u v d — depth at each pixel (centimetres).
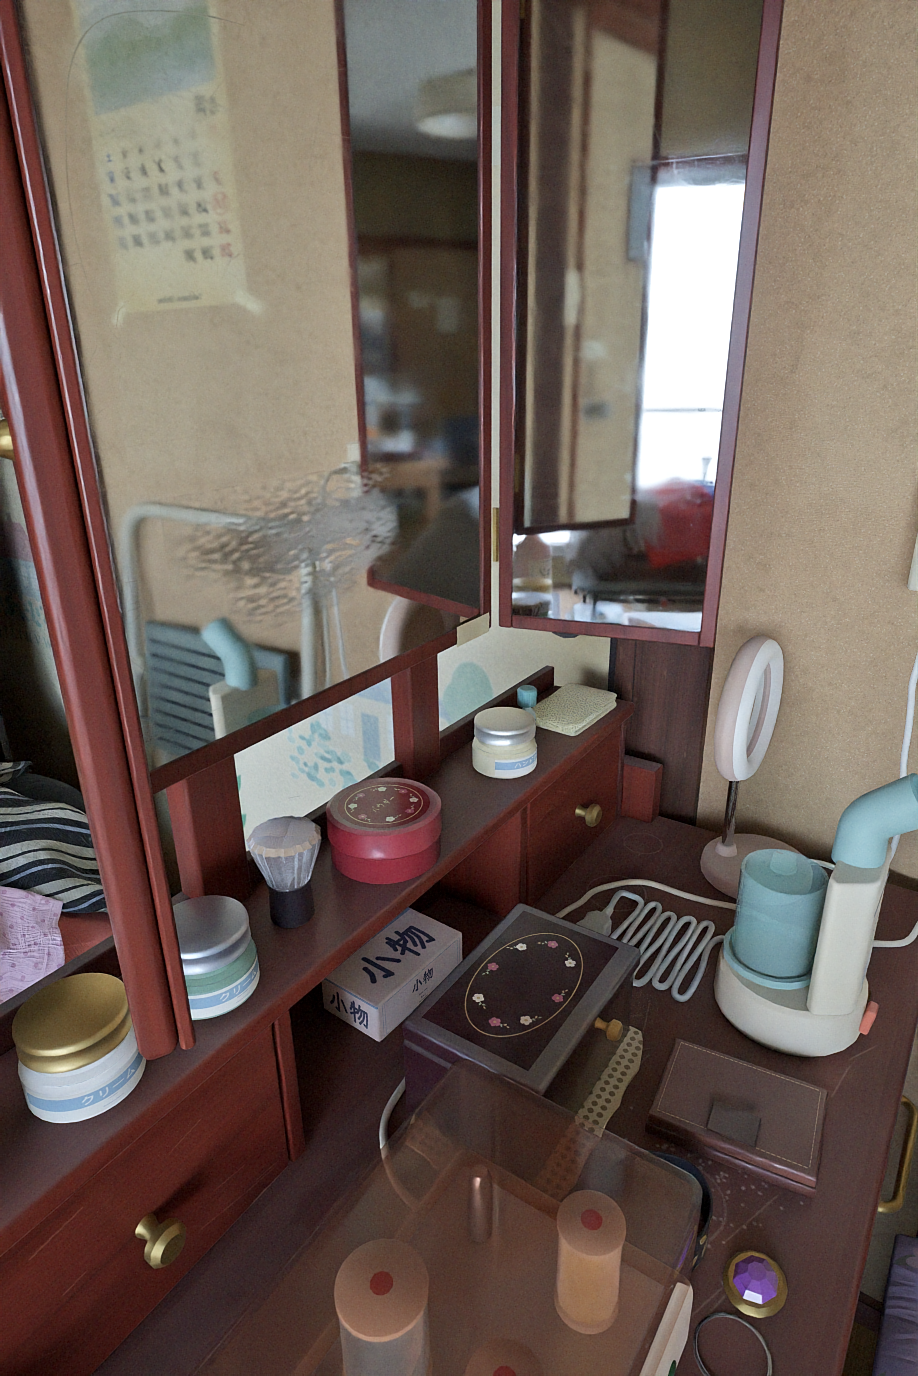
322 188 46.2
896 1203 56.6
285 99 43.0
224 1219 48.1
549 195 58.2
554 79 55.6
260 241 43.4
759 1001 60.4
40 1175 37.1
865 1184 51.1
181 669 44.7
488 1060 49.5
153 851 25.2
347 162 47.3
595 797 84.2
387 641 59.4
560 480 65.1
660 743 92.0
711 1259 47.0
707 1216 48.2
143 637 42.3
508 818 66.8
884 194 66.2
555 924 61.2
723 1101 54.9
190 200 39.6
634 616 66.9
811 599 79.2
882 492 72.9
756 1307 44.2
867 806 55.5
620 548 65.4
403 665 61.3
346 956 51.7
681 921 74.1
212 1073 43.7
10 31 17.6
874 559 75.0
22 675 182.4
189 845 50.9
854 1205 49.9
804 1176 50.0
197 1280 46.3
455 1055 50.5
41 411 20.1
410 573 60.1
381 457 54.9
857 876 55.6
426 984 65.7
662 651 88.3
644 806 89.9
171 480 41.8
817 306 71.2
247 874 55.0
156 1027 27.3
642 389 60.6
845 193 67.6
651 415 61.1
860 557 75.6
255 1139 49.0
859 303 69.4
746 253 55.2
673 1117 53.8
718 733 71.4
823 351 72.0
